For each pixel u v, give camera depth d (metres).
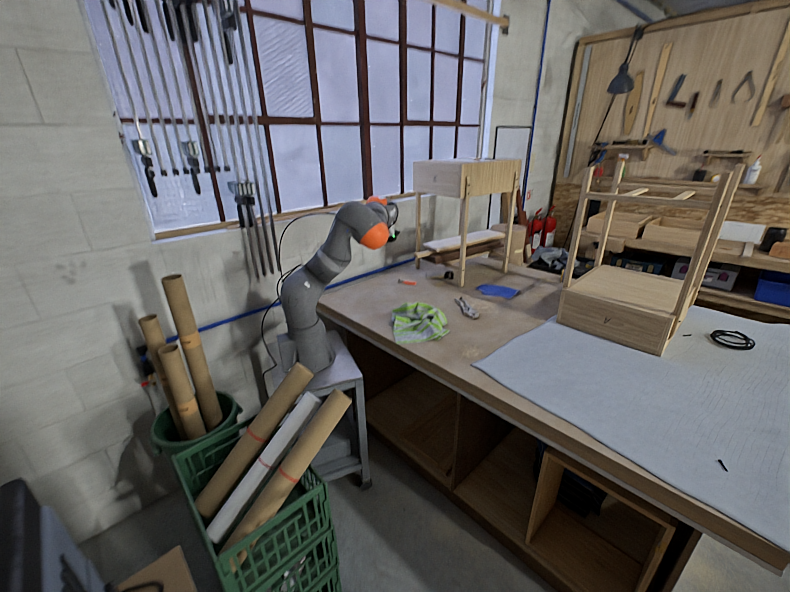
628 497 1.130
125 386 1.605
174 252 1.587
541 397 1.200
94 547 1.646
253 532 1.000
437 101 2.566
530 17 2.880
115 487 1.700
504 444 2.022
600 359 1.397
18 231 1.235
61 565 0.316
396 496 1.849
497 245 2.403
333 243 1.405
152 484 1.821
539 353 1.445
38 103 1.182
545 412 1.140
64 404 1.467
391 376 2.494
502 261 2.535
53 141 1.231
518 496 1.728
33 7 1.117
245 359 1.984
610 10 3.803
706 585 1.456
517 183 2.089
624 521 1.605
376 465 2.028
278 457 1.237
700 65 2.877
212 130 1.638
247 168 1.630
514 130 3.169
